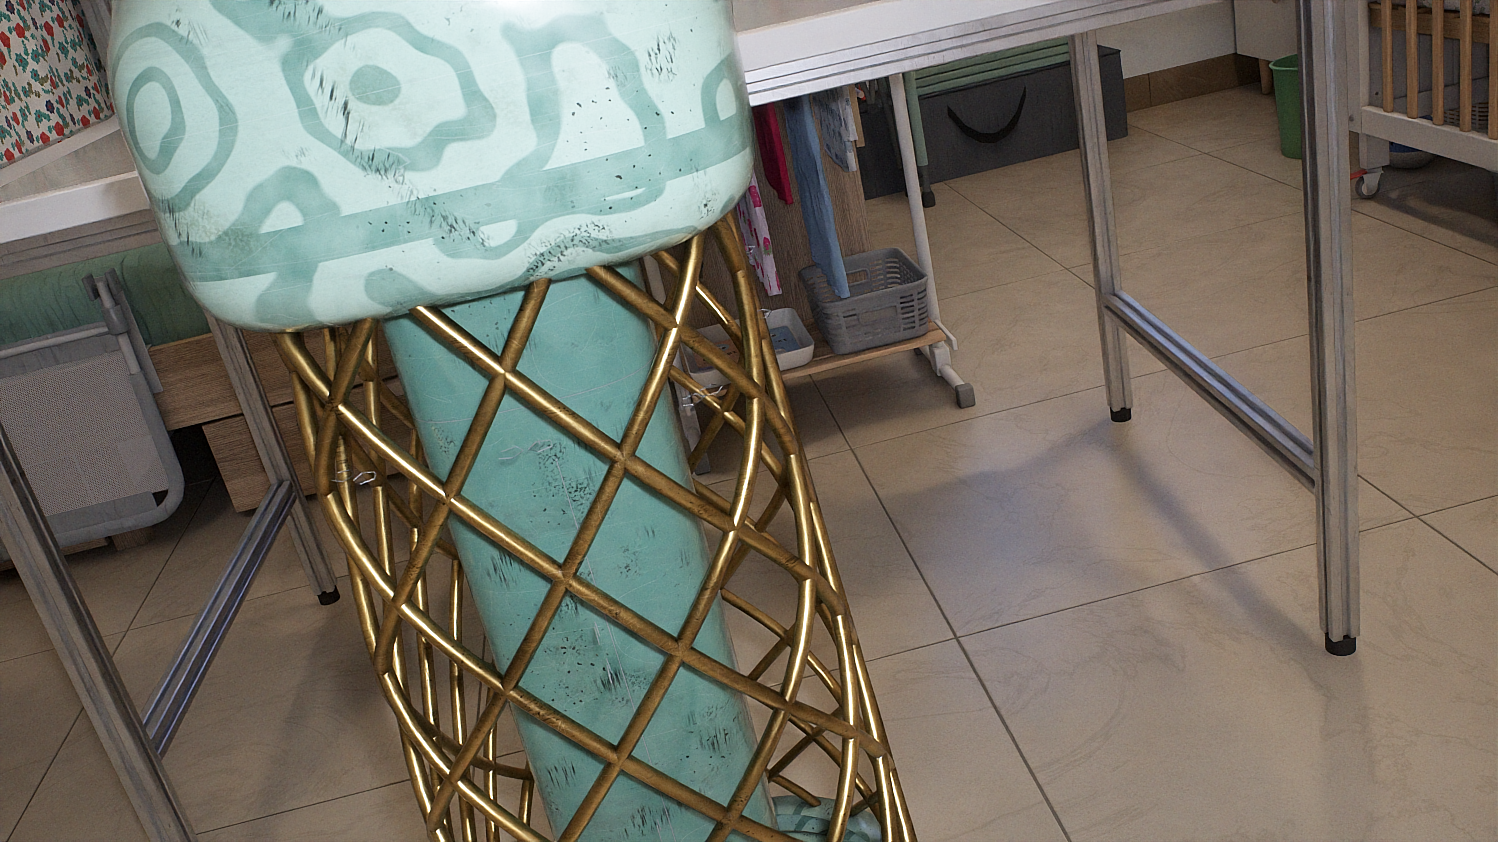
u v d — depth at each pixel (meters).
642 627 0.596
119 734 1.299
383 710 1.706
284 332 0.543
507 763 1.544
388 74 0.476
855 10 1.094
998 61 3.500
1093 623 1.558
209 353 2.277
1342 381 1.284
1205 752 1.315
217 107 0.481
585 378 0.597
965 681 1.506
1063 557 1.706
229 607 1.627
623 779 0.681
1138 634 1.519
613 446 0.564
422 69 0.477
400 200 0.497
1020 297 2.626
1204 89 3.883
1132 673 1.456
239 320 0.527
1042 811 1.287
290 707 1.760
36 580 1.232
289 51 0.471
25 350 2.199
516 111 0.488
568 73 0.486
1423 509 1.632
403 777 1.560
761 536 0.606
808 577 0.639
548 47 0.481
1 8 1.476
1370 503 1.671
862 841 1.046
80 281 2.230
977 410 2.177
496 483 0.612
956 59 1.127
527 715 0.670
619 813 0.690
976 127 3.540
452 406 0.598
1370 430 1.843
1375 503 1.668
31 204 1.089
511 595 0.637
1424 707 1.307
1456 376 1.937
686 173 0.512
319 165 0.490
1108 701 1.420
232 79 0.476
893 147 3.438
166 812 1.339
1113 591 1.611
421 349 0.588
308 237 0.501
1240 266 2.533
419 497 0.799
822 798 1.077
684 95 0.502
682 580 0.647
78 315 2.252
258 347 2.285
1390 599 1.480
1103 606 1.586
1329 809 1.210
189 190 0.497
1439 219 2.544
